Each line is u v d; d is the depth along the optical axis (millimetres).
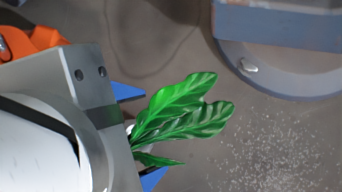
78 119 395
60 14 818
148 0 826
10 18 816
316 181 768
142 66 802
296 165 773
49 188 344
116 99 508
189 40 813
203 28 818
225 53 795
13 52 746
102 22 817
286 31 748
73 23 816
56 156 358
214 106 545
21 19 816
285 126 785
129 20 818
